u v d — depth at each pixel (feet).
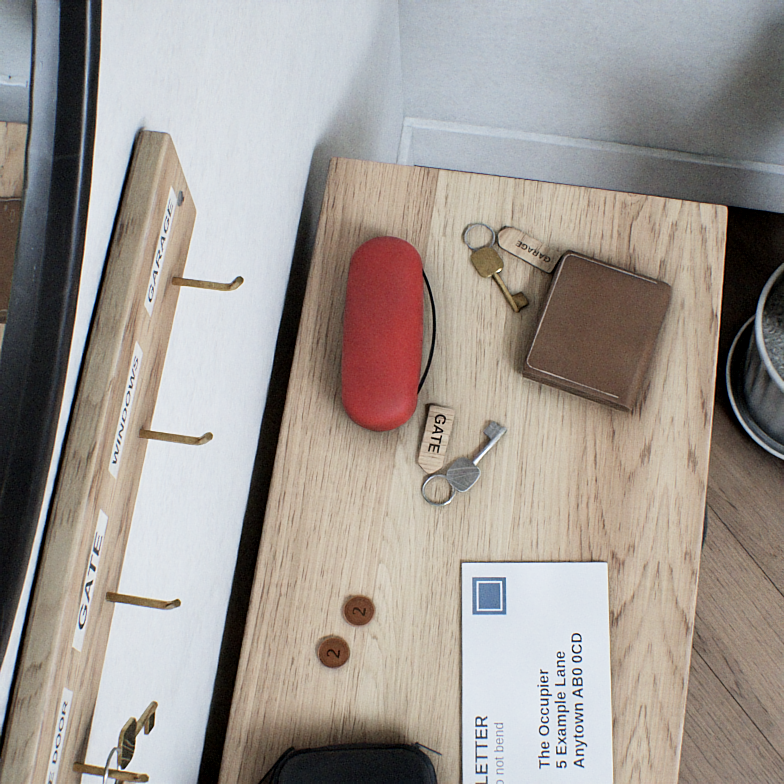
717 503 6.380
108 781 2.583
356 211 3.915
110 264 2.141
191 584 3.137
